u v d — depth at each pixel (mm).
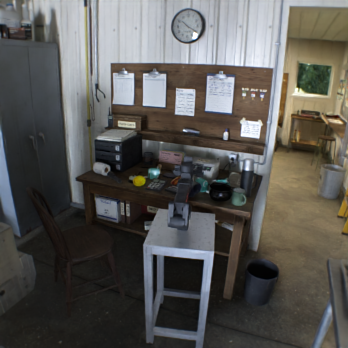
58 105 2857
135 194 2043
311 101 5952
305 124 6155
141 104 2562
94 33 2490
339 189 3738
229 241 2056
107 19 2454
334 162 5196
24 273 1246
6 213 2611
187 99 2387
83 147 2997
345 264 1038
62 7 2582
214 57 2211
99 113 2789
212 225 1562
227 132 2304
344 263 1043
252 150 2321
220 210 1783
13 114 2358
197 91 2335
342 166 4005
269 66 2088
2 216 2658
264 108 2179
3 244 914
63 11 2592
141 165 2479
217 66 2209
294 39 5675
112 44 2517
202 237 1445
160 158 2405
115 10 2399
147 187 1987
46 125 2753
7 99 2271
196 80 2308
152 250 1376
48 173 2889
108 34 2499
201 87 2312
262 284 1873
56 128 2891
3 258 919
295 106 6115
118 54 2515
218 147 2423
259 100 2174
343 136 4284
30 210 2723
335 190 3714
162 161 2398
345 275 974
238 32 2097
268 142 2263
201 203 1818
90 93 2772
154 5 2262
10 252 946
